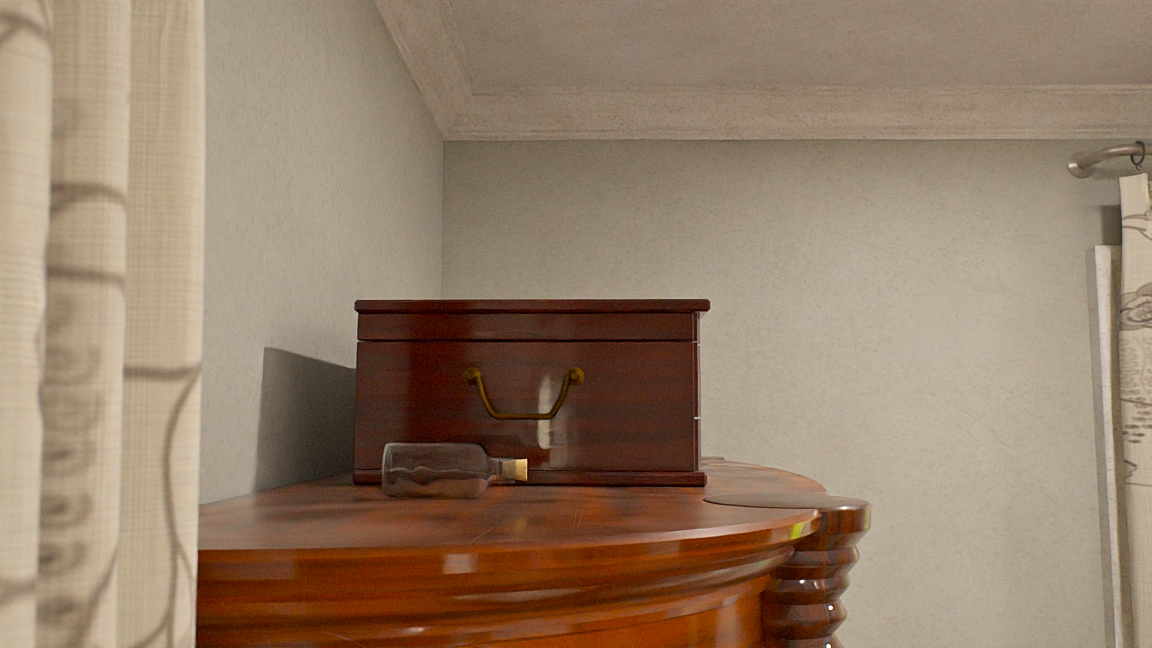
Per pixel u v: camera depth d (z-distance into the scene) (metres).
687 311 0.804
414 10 1.333
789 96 1.741
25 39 0.225
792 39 1.516
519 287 1.771
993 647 1.690
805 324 1.755
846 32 1.488
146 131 0.315
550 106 1.763
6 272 0.218
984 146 1.783
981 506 1.716
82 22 0.263
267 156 0.816
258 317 0.794
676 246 1.774
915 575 1.705
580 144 1.797
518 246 1.779
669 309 0.803
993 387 1.737
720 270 1.768
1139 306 1.627
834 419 1.736
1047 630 1.692
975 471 1.722
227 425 0.726
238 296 0.749
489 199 1.789
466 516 0.554
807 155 1.787
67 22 0.262
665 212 1.781
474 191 1.791
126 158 0.266
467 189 1.792
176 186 0.316
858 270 1.763
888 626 1.697
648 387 0.803
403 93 1.413
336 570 0.418
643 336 0.807
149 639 0.301
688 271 1.769
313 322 0.953
